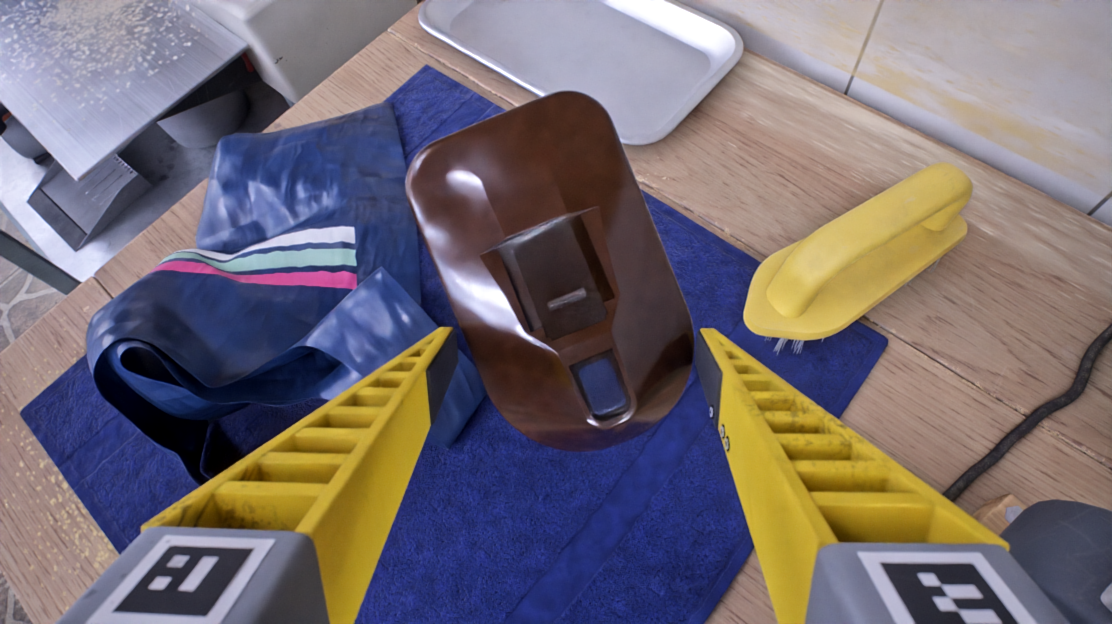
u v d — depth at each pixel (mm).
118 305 379
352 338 371
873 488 115
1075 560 244
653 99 527
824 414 136
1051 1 381
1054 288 422
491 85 555
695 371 419
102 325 364
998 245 440
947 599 83
